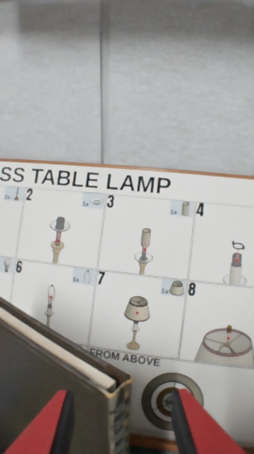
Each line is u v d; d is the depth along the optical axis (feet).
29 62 1.374
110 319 1.349
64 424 0.299
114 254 1.378
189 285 1.320
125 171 1.411
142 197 1.388
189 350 1.290
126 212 1.391
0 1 1.301
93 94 1.382
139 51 1.284
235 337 1.271
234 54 1.224
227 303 1.291
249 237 1.307
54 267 1.408
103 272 1.376
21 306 1.410
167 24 1.225
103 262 1.381
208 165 1.410
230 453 0.251
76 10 1.260
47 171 1.463
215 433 0.279
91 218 1.409
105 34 1.290
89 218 1.410
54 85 1.395
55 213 1.435
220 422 1.237
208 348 1.281
